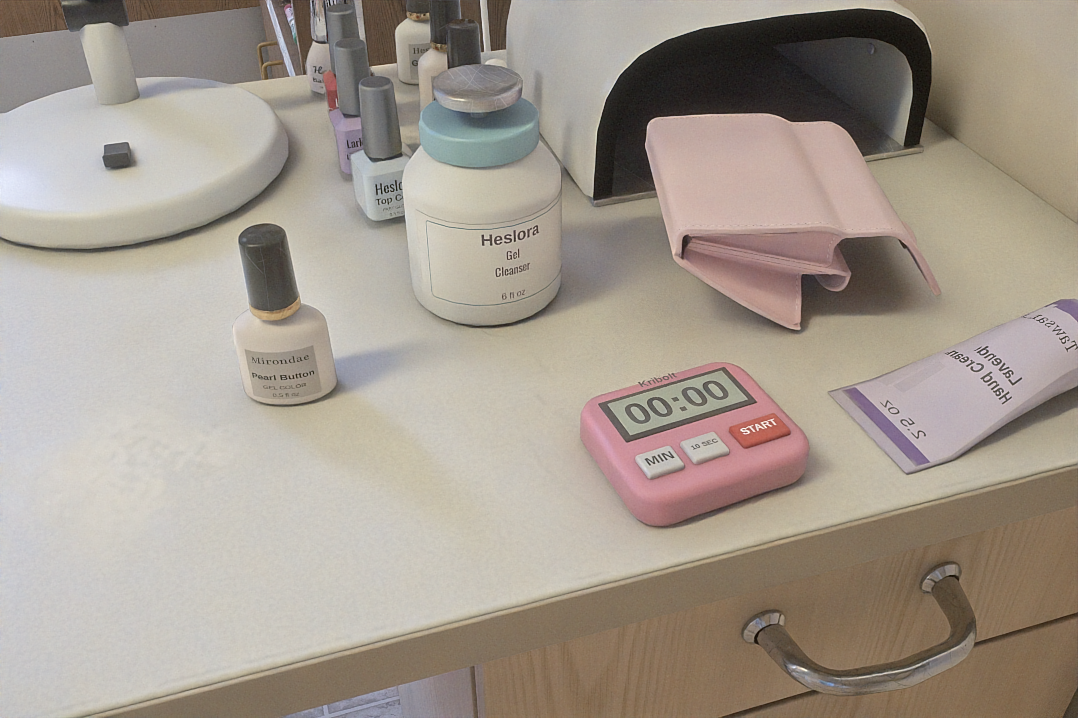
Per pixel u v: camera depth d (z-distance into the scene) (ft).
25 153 1.884
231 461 1.366
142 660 1.123
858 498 1.303
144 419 1.434
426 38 2.253
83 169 1.831
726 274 1.529
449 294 1.562
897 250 1.758
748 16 1.777
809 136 1.705
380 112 1.732
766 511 1.287
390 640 1.144
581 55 1.862
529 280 1.561
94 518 1.286
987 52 1.957
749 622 1.509
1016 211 1.856
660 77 2.305
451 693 1.810
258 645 1.136
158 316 1.627
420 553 1.238
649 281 1.691
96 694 1.090
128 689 1.094
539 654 1.410
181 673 1.109
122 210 1.749
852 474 1.336
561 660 1.433
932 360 1.462
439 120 1.489
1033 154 1.893
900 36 1.881
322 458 1.369
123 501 1.308
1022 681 1.889
